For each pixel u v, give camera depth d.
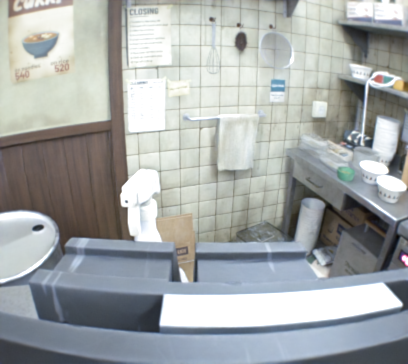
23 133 1.245
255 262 0.068
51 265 0.988
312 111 1.703
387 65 1.490
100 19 1.169
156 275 0.062
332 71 1.644
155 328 0.051
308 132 1.763
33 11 1.044
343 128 1.843
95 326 0.051
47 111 1.263
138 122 1.424
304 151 1.683
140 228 0.445
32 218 1.192
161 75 1.369
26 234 1.086
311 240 1.824
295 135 1.741
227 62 1.438
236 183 1.744
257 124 1.552
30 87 1.189
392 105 1.531
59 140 1.336
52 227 1.133
